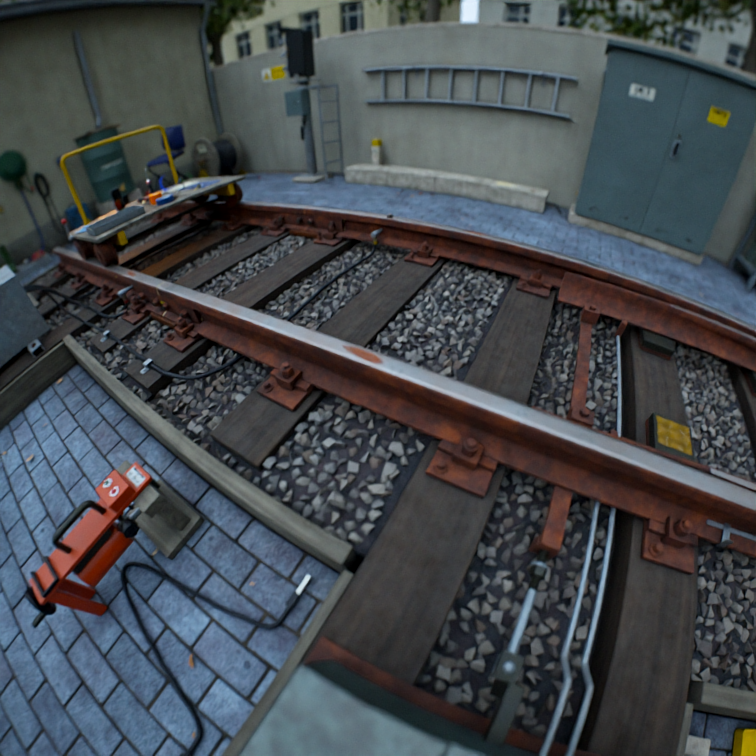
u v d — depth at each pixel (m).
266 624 0.676
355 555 0.732
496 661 0.538
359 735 0.285
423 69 2.775
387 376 0.854
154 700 0.509
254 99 3.779
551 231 2.559
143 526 0.807
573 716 0.475
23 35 1.392
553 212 2.997
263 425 0.934
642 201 2.285
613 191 2.369
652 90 1.668
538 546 0.689
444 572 0.655
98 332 1.383
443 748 0.273
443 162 3.452
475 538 0.708
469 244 1.604
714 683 0.420
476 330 1.292
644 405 0.980
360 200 3.063
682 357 1.223
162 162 2.939
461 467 0.824
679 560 0.603
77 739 0.380
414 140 3.408
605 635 0.566
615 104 1.891
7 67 1.457
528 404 1.096
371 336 1.225
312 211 1.876
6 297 1.028
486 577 0.723
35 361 1.174
